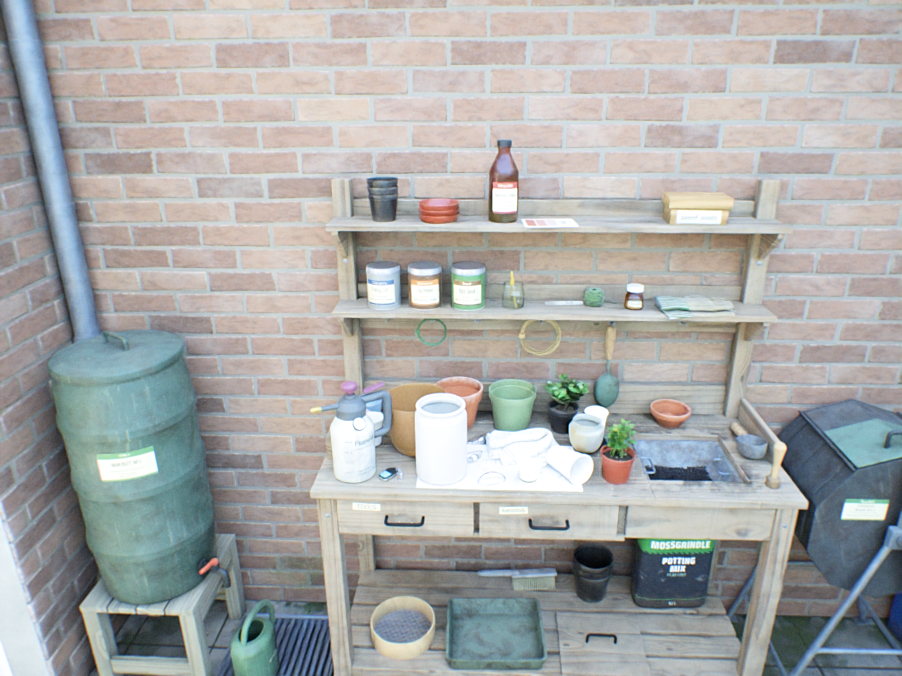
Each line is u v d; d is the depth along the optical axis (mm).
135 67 1897
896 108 1840
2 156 1831
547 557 2447
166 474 1963
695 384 2172
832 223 1961
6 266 1850
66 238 2001
